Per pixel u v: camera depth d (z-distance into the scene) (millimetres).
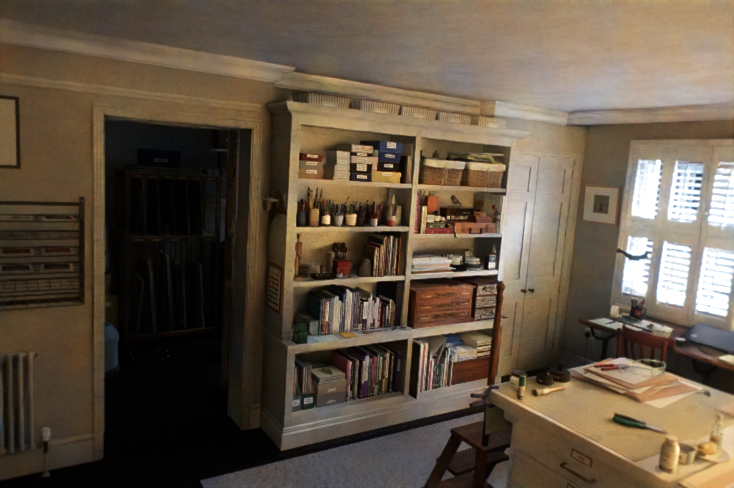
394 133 3726
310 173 3463
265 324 3736
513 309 4987
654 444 1888
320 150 3789
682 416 2135
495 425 2366
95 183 3023
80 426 3192
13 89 2783
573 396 2263
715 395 2376
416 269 4030
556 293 5250
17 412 3011
